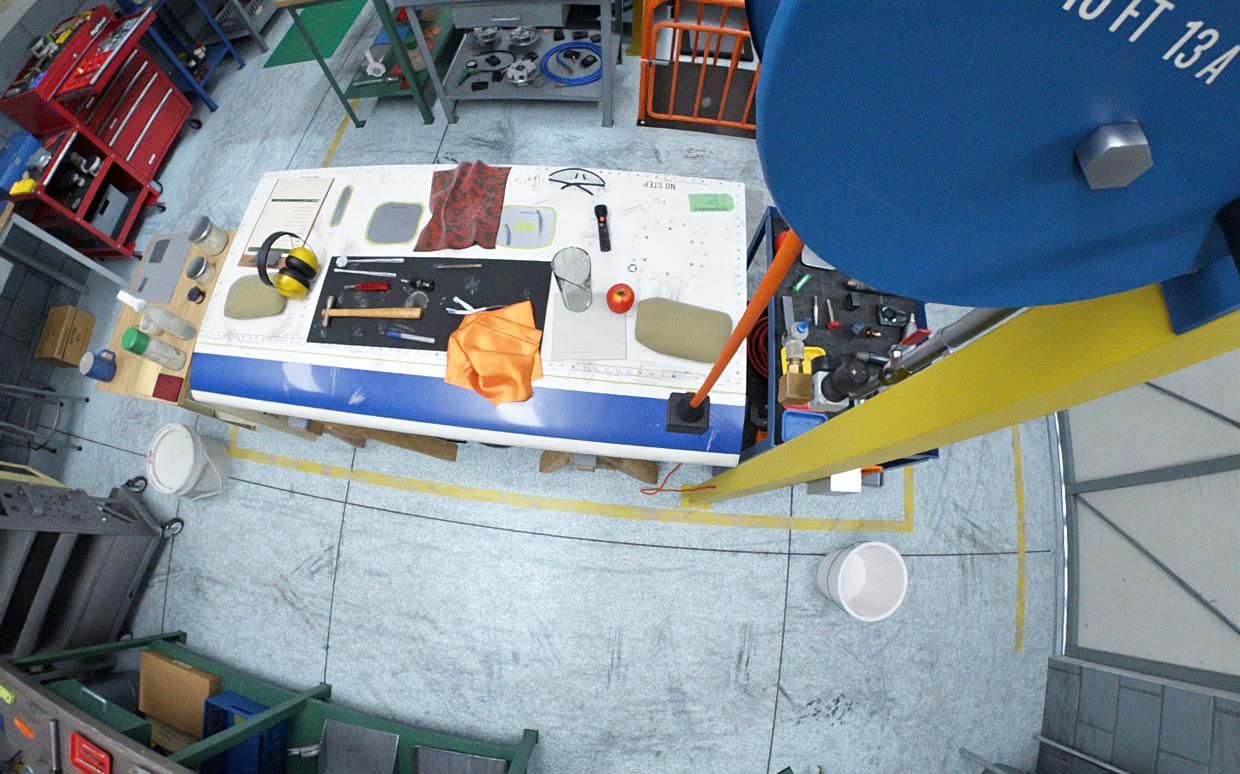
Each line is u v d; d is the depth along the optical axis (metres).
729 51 2.500
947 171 0.119
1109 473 1.551
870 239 0.158
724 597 1.708
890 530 1.774
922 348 0.425
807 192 0.140
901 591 1.471
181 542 1.707
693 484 1.832
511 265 1.142
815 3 0.080
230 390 1.083
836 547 1.759
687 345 1.052
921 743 1.510
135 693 1.403
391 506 1.791
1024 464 1.846
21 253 1.625
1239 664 0.813
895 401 0.437
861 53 0.090
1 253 1.524
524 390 1.047
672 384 1.070
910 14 0.077
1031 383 0.257
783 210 0.147
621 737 1.551
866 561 1.710
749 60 2.509
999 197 0.123
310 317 1.114
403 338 1.079
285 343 1.093
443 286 1.126
